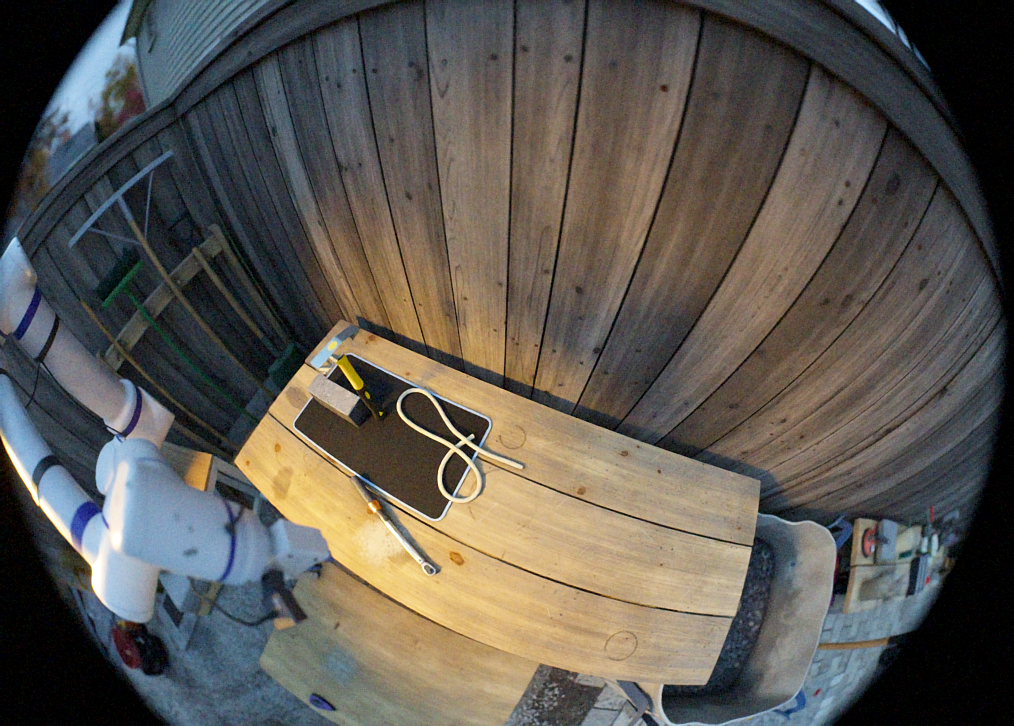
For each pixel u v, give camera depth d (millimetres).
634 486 684
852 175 181
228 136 612
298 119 499
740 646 620
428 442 758
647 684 470
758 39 147
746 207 316
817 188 231
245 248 1165
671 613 470
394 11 277
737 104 227
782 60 148
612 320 593
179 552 126
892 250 186
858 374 343
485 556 592
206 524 168
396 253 723
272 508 1250
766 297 387
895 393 289
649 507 648
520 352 809
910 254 160
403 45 326
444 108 400
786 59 143
